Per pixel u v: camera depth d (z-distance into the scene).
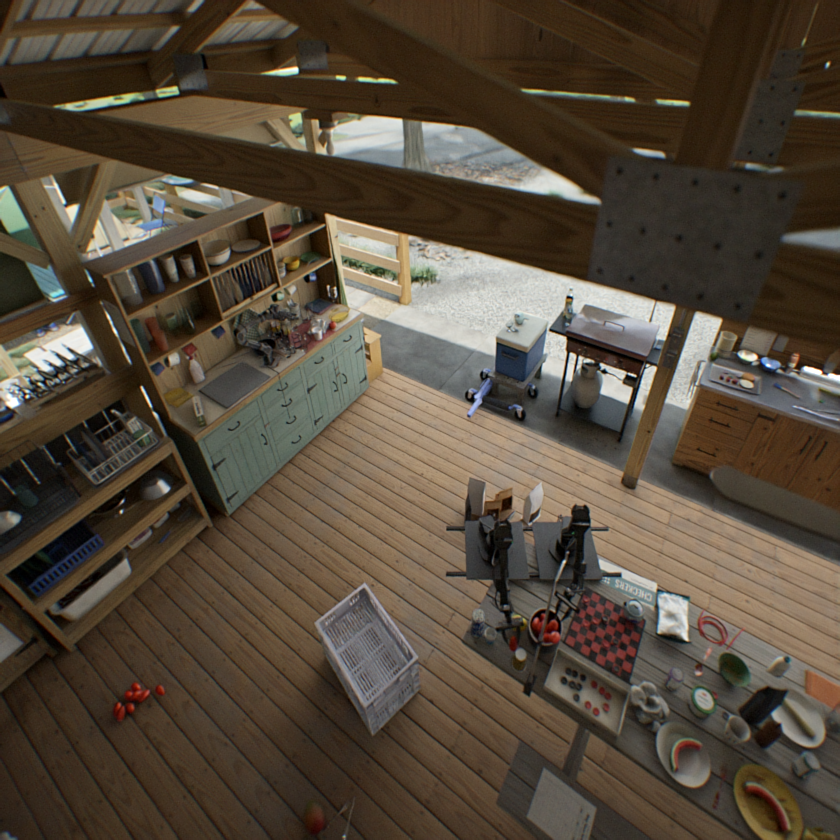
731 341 3.816
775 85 1.509
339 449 4.546
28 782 2.615
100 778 2.626
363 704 2.514
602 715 2.129
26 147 2.537
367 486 4.196
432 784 2.579
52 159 2.649
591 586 2.607
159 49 3.157
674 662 2.294
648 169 0.811
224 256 3.485
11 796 2.565
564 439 4.577
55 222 2.777
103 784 2.606
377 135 14.958
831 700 2.411
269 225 4.034
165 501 3.436
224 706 2.892
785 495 1.013
